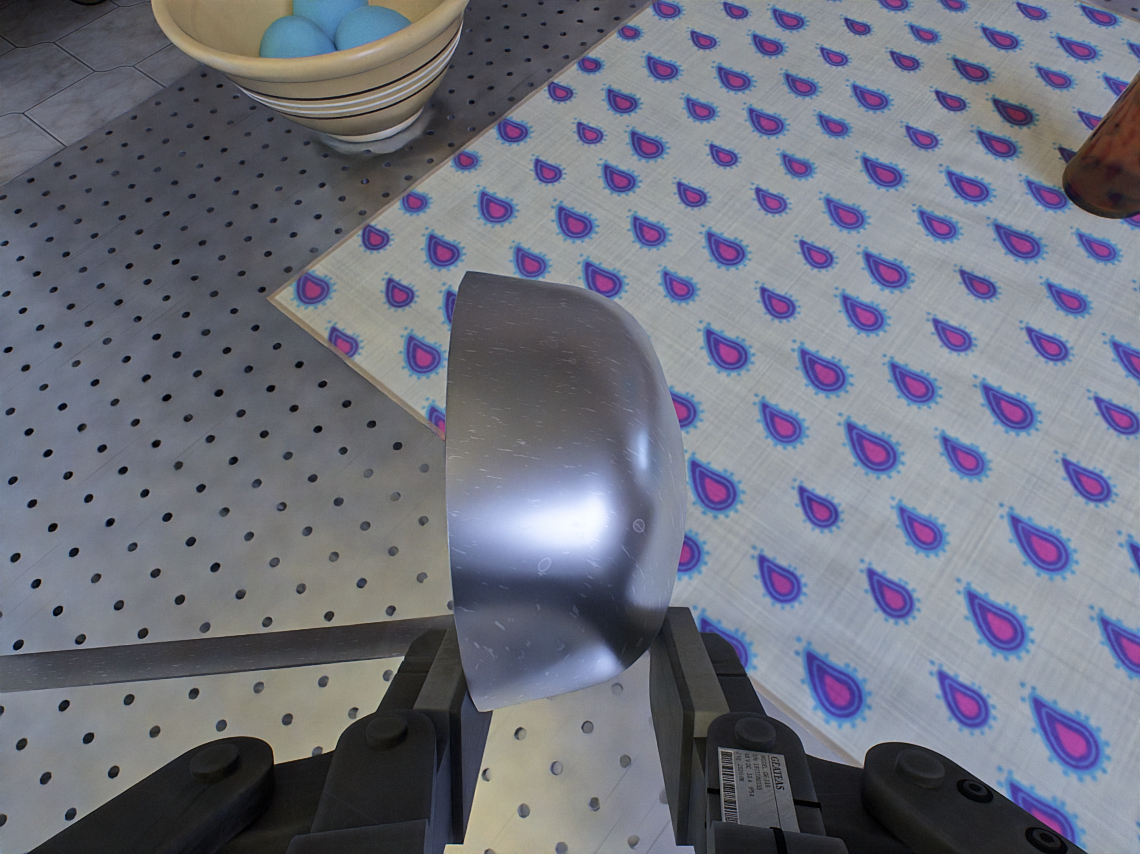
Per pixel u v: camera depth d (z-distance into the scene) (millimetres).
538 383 86
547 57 582
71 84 2008
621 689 351
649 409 92
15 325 462
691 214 489
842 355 427
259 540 383
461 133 540
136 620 364
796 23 592
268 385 432
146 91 1981
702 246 474
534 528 83
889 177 500
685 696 91
